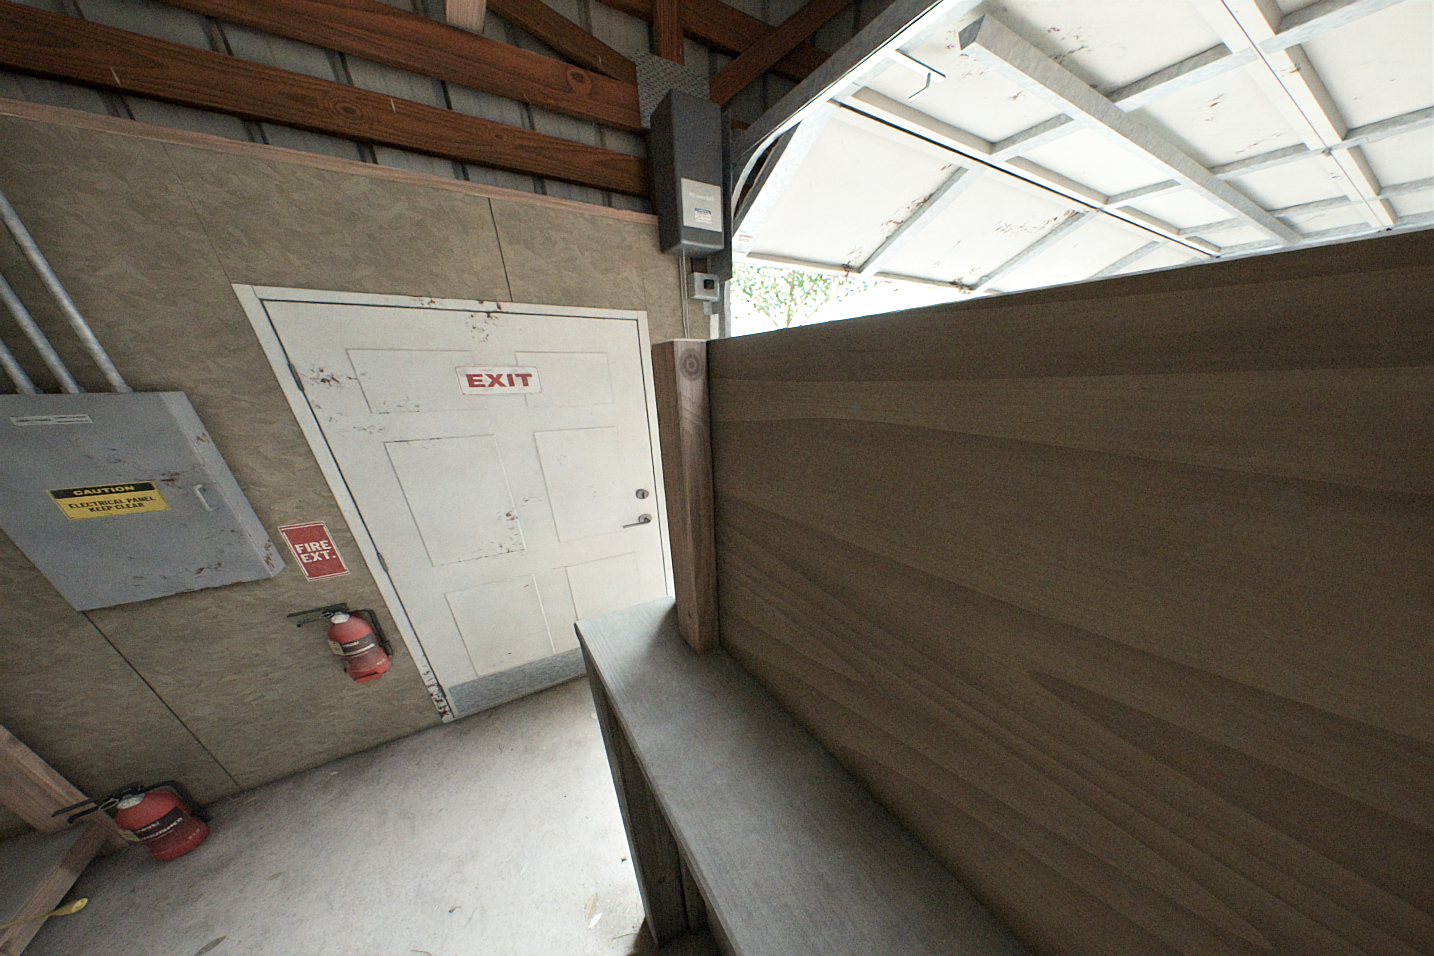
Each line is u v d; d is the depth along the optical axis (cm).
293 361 115.0
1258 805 17.3
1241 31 90.7
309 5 102.3
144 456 101.3
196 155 95.2
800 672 45.4
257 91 105.3
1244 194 182.4
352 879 122.0
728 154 137.5
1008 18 90.2
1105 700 21.1
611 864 124.9
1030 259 217.9
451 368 132.9
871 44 90.9
